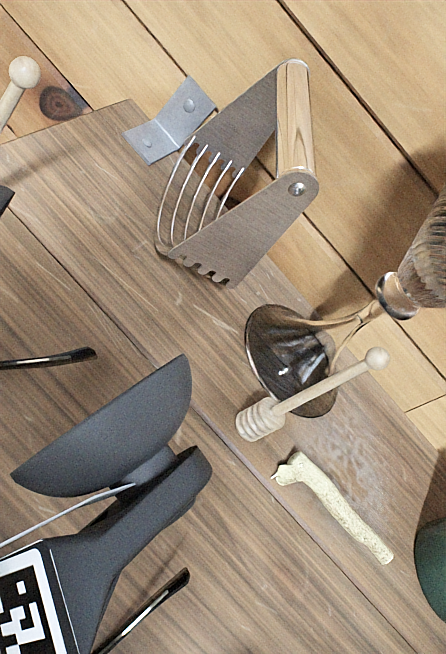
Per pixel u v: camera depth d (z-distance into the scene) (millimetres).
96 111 426
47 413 293
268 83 382
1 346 294
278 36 395
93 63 467
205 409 359
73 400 305
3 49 498
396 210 419
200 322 391
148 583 285
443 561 395
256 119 403
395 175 407
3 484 264
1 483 263
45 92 501
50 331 316
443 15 349
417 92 376
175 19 421
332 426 427
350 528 377
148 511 100
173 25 423
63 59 478
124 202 399
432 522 430
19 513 262
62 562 87
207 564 310
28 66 234
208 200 435
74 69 478
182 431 340
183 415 113
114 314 349
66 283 337
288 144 319
